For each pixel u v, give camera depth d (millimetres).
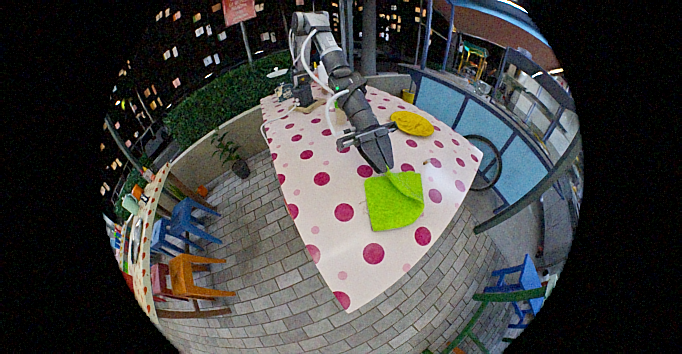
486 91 676
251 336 307
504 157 554
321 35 209
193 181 1060
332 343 372
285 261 766
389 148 262
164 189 689
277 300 568
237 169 1147
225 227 894
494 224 528
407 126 433
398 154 351
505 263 410
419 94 1113
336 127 445
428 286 574
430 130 407
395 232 223
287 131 453
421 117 465
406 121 456
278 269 723
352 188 291
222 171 1313
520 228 524
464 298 409
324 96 657
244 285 597
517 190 464
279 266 738
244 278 635
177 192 777
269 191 1152
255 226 928
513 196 509
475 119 711
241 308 460
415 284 606
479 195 947
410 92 2056
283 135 438
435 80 866
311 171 327
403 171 313
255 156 1486
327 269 188
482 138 681
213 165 1180
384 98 617
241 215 985
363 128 245
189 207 589
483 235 688
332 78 244
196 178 1077
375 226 222
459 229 791
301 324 465
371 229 231
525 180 376
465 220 826
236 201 1081
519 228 532
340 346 354
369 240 218
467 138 819
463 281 508
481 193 957
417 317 436
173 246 434
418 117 468
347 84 249
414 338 320
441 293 510
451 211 232
